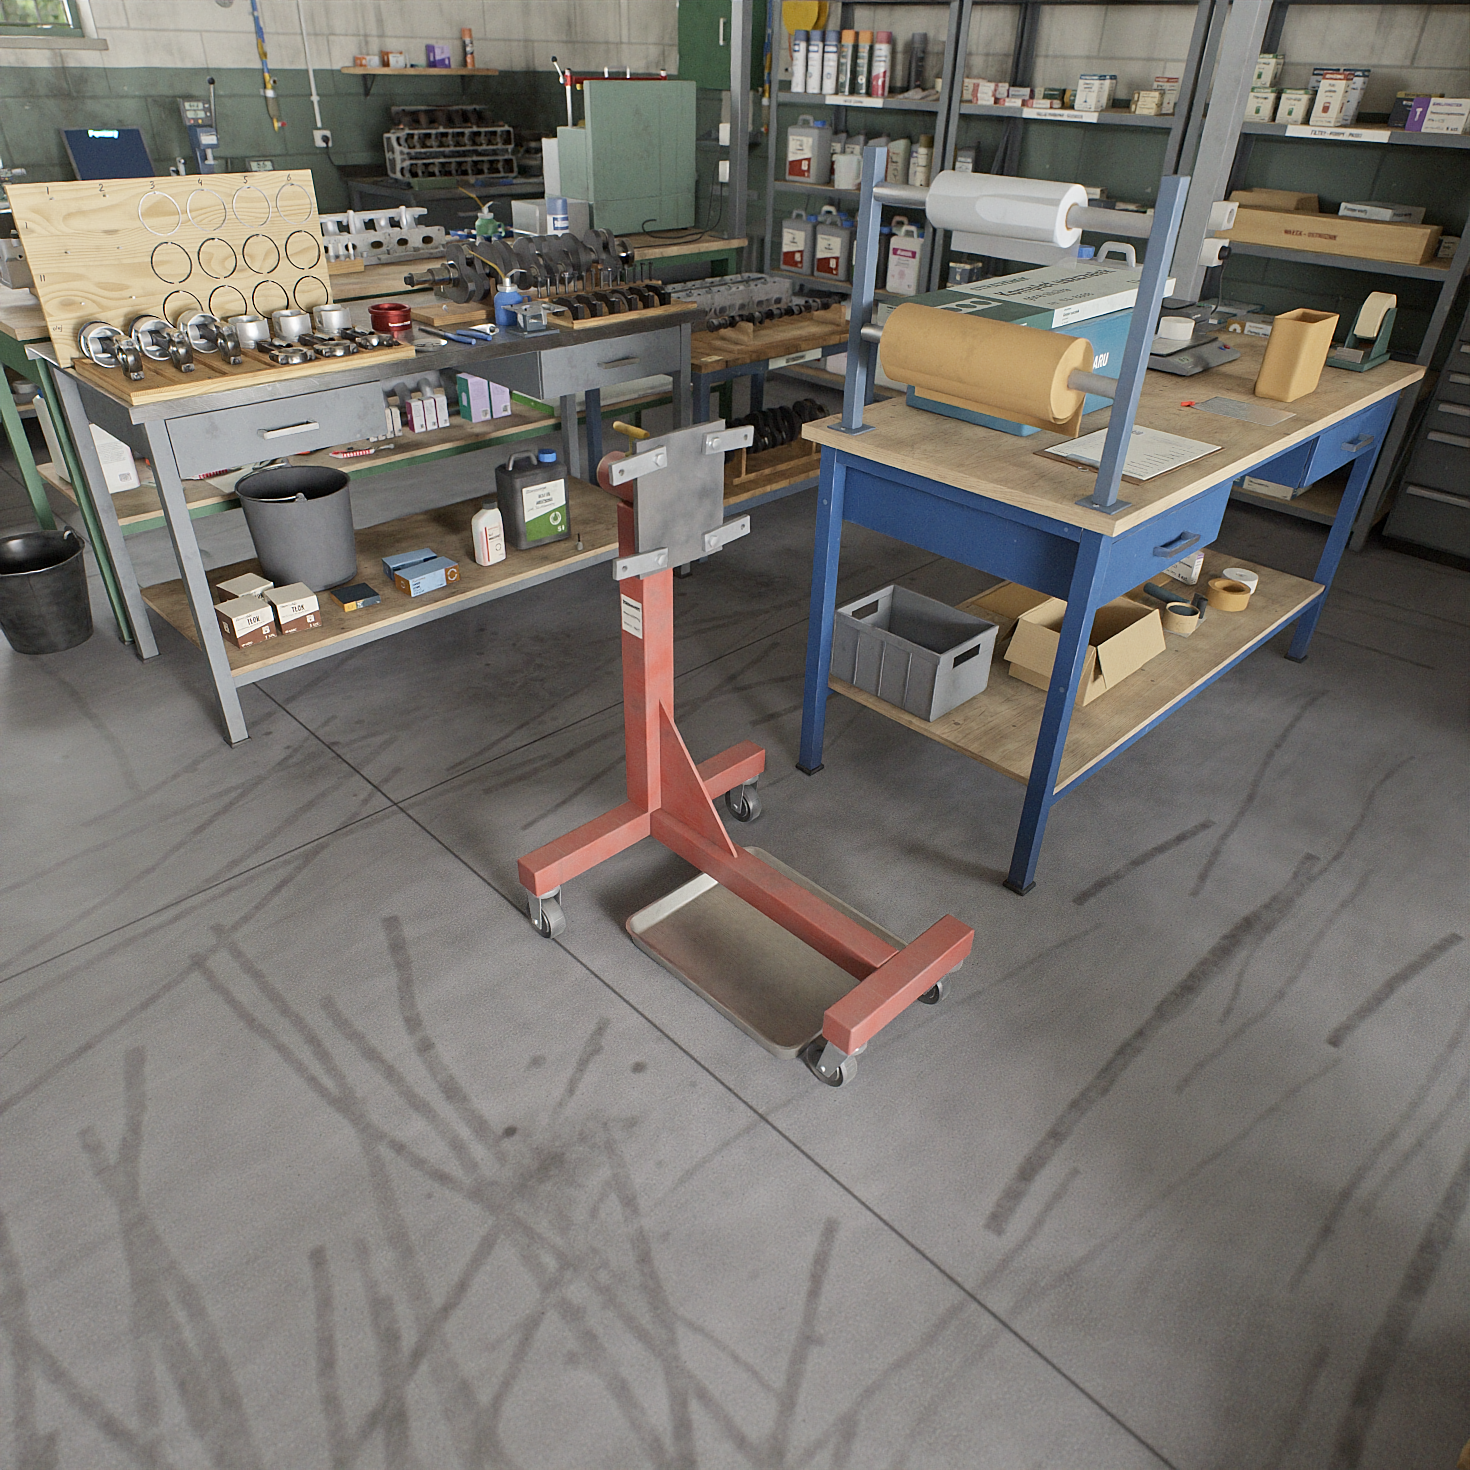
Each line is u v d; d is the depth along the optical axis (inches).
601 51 240.60
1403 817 98.99
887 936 81.81
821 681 97.23
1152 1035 76.15
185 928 82.76
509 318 111.19
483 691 113.92
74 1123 67.80
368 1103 69.63
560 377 113.31
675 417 128.50
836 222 207.03
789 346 138.86
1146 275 63.47
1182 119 148.20
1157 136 170.12
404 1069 71.99
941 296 83.98
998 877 90.33
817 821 96.24
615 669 118.64
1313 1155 68.12
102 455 118.75
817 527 89.73
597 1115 69.30
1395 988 80.62
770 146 199.26
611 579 138.49
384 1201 63.81
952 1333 58.08
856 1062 70.56
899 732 109.15
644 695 78.42
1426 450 144.04
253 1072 71.47
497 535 121.40
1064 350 67.82
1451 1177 67.02
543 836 93.44
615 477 63.96
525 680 116.10
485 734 106.90
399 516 154.81
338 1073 71.58
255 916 84.08
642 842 93.08
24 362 113.00
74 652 118.79
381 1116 68.82
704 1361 56.51
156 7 180.46
